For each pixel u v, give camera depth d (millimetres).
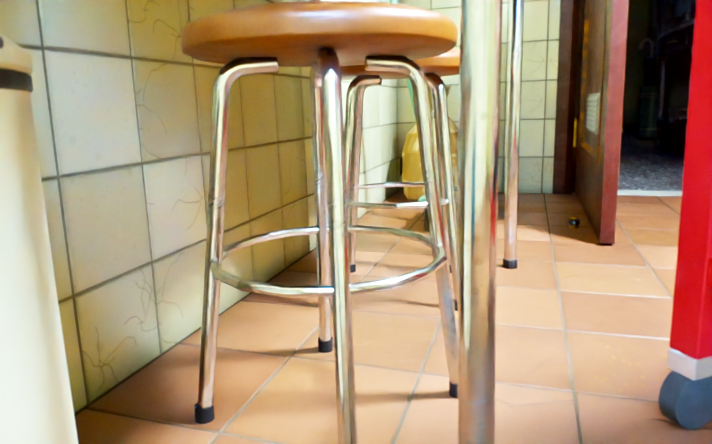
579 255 1317
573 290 1077
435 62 897
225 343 878
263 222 1155
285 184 1255
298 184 1327
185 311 901
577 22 2055
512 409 668
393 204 942
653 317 934
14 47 262
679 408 599
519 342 852
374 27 471
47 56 629
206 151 945
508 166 1188
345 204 507
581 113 1997
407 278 542
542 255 1326
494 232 372
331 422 650
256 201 1122
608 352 811
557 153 2155
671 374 615
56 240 650
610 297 1034
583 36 1957
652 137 4778
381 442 609
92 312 707
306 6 462
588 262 1259
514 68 1146
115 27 732
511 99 1160
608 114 1335
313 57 610
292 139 1291
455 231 970
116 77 737
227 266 1021
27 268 268
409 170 1994
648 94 4736
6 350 248
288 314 990
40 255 286
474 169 361
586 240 1455
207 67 945
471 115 356
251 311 1011
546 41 2101
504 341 857
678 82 4464
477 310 378
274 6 467
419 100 624
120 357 759
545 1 2076
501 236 1522
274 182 1200
